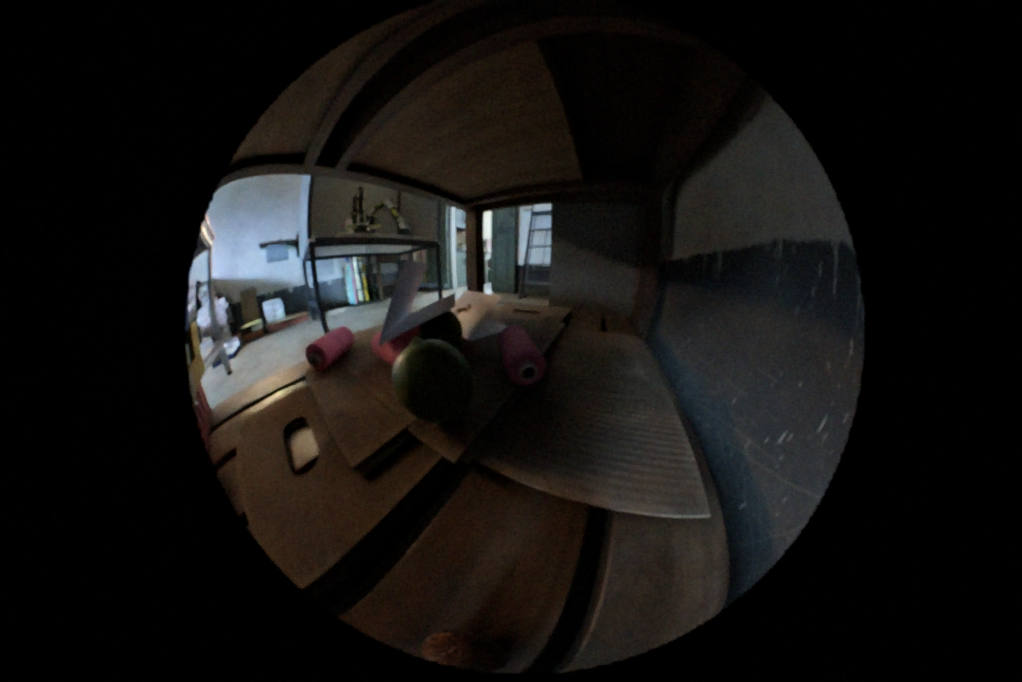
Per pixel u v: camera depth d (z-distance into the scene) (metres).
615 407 0.162
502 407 0.157
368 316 1.385
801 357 0.061
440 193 0.458
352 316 1.396
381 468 0.088
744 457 0.105
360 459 0.083
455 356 0.127
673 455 0.101
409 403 0.104
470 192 0.499
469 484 0.098
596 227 0.589
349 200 1.342
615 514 0.076
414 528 0.124
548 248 2.346
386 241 1.245
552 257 0.696
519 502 0.088
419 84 0.086
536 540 0.066
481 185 0.454
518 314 0.481
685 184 0.301
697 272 0.300
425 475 0.093
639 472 0.094
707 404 0.218
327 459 0.078
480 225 0.679
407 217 1.965
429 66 0.066
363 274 1.989
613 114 0.216
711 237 0.236
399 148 0.221
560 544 0.063
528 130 0.223
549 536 0.068
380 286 2.126
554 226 0.646
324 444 0.088
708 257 0.254
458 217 3.452
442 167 0.328
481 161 0.324
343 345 0.209
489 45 0.052
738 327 0.172
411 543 0.107
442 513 0.076
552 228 0.652
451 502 0.084
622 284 0.626
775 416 0.081
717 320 0.227
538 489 0.097
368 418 0.120
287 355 0.569
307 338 0.819
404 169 0.300
